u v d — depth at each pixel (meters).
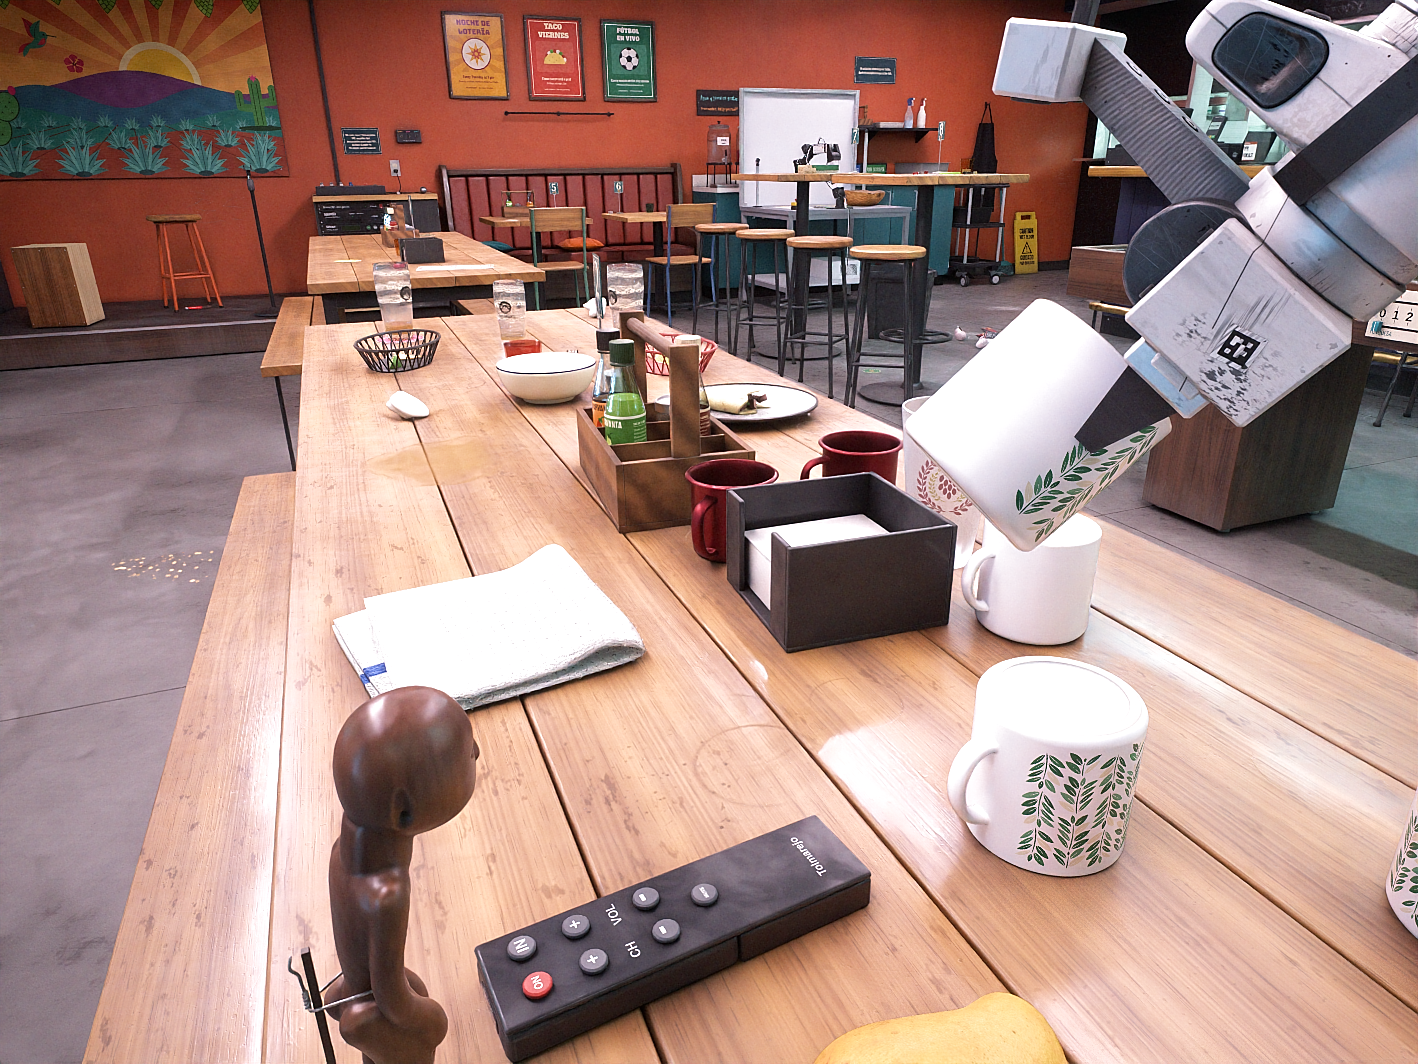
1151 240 0.340
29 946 1.393
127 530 2.998
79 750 1.863
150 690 2.075
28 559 2.782
